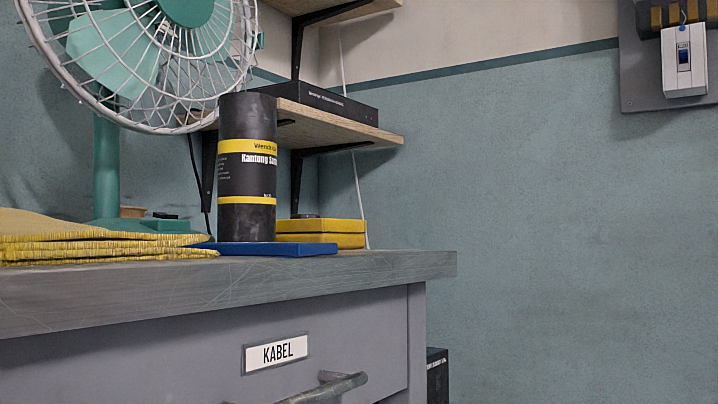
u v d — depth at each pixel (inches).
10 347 10.68
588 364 39.70
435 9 47.61
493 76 44.56
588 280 40.00
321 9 49.02
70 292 10.39
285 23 50.05
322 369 18.81
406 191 48.15
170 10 24.10
